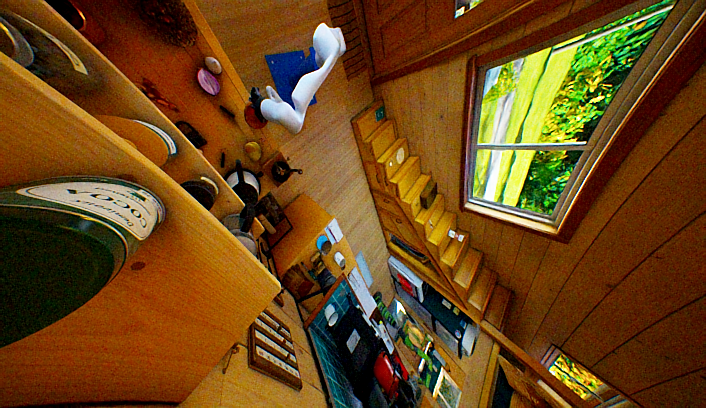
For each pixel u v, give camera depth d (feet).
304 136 6.436
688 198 4.080
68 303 0.537
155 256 0.876
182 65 2.394
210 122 2.639
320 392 2.738
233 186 2.434
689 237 4.332
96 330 0.844
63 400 0.856
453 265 7.323
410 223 8.119
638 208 4.440
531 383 6.268
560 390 6.065
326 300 3.914
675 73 3.500
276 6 5.135
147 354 0.953
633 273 5.090
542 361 8.940
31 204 0.529
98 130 0.731
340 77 6.930
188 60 2.416
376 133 7.808
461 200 7.307
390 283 13.880
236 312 1.166
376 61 7.644
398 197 7.862
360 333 3.763
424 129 7.085
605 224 4.866
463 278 7.675
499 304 7.868
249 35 4.862
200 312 1.038
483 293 7.767
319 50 2.167
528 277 7.047
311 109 6.399
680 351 5.480
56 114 0.692
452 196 7.719
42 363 0.804
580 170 4.882
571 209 5.038
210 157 2.716
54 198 0.569
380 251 11.819
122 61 2.175
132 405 0.980
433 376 15.568
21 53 0.980
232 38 4.666
